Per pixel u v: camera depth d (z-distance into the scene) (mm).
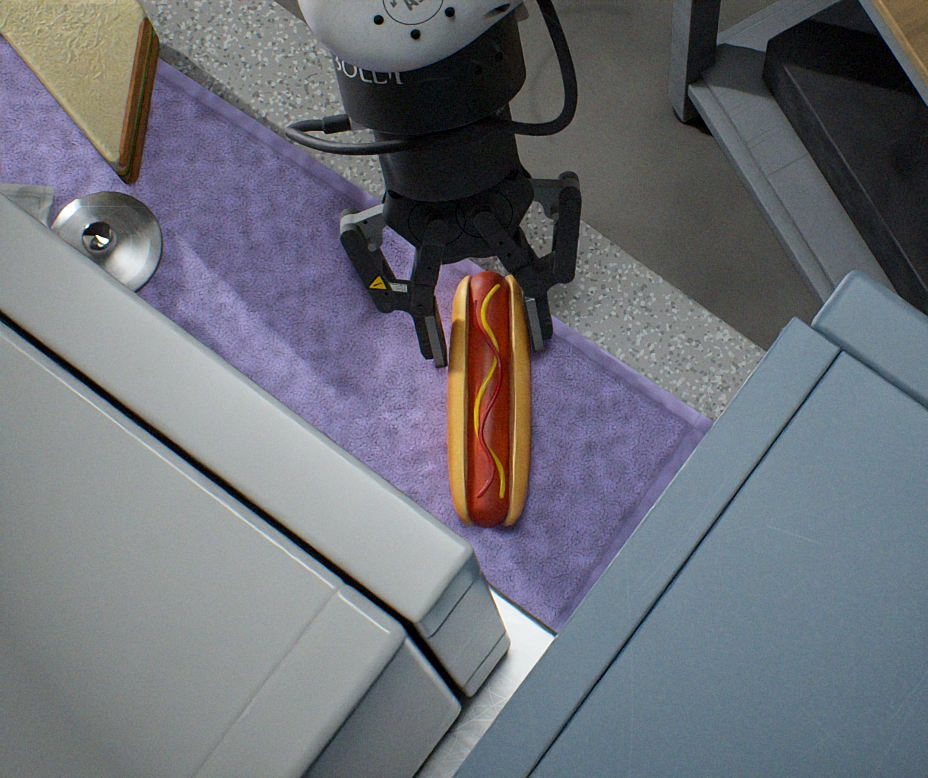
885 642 467
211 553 702
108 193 1411
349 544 705
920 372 495
